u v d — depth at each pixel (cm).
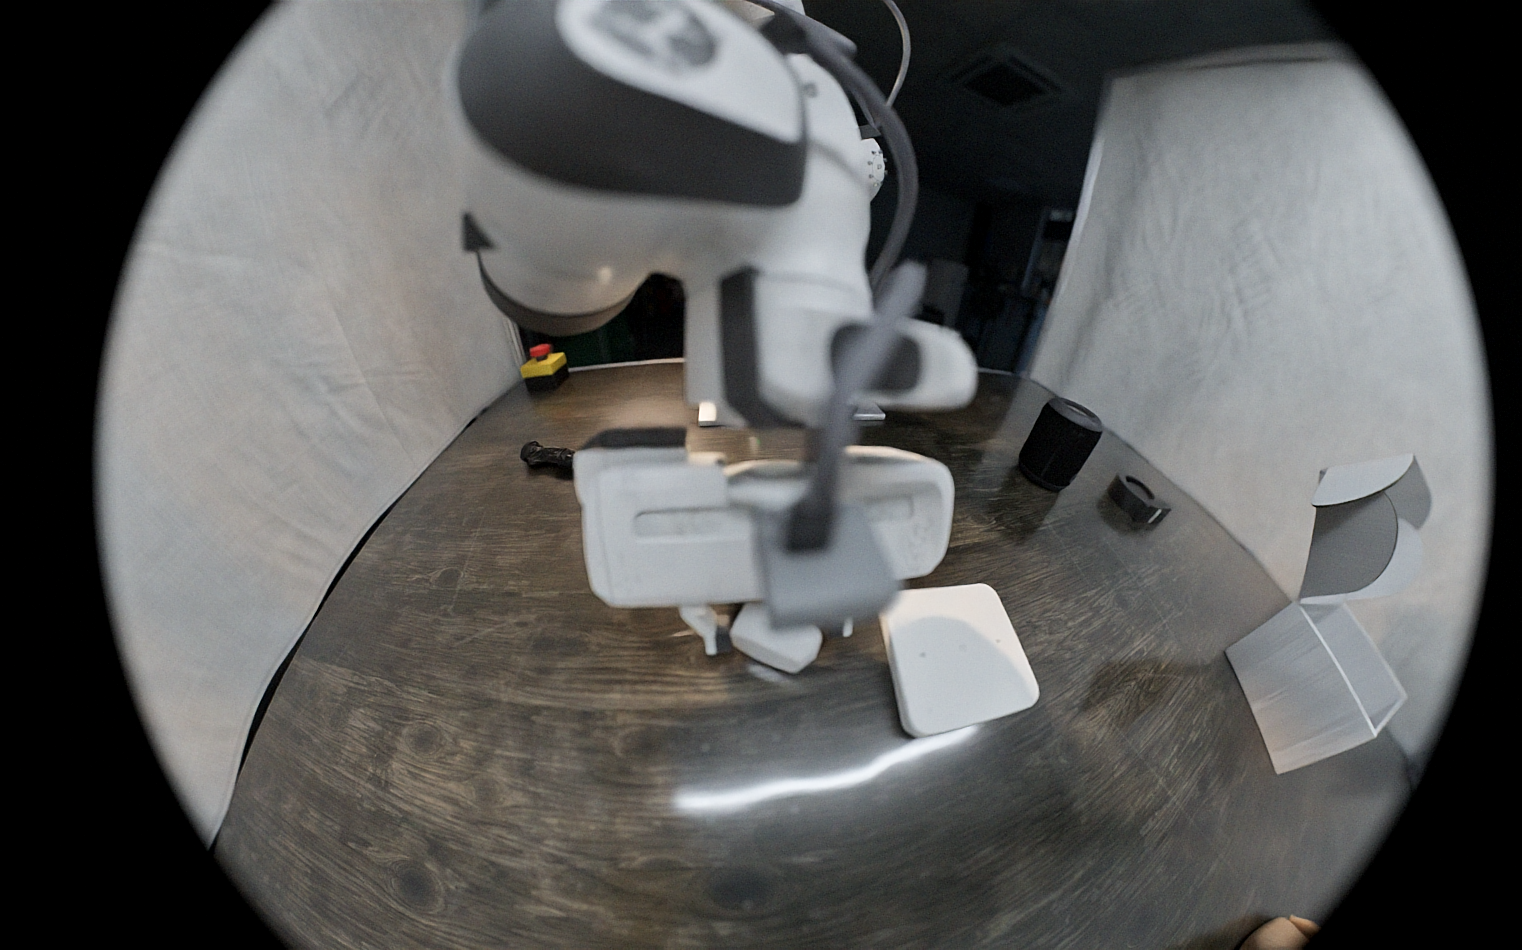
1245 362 24.4
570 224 5.6
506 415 40.7
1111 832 7.1
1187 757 8.6
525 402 44.6
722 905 6.9
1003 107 150.4
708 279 10.3
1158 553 26.3
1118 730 12.3
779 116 5.8
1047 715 14.5
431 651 13.2
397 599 14.9
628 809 10.1
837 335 9.1
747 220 8.1
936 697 15.1
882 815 11.0
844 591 7.1
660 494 12.9
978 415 52.3
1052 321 68.8
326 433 13.6
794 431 41.6
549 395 46.9
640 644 18.1
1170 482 41.6
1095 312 56.5
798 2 13.1
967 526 29.5
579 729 12.9
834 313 9.1
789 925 6.3
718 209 7.1
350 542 16.1
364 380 17.8
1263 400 22.4
